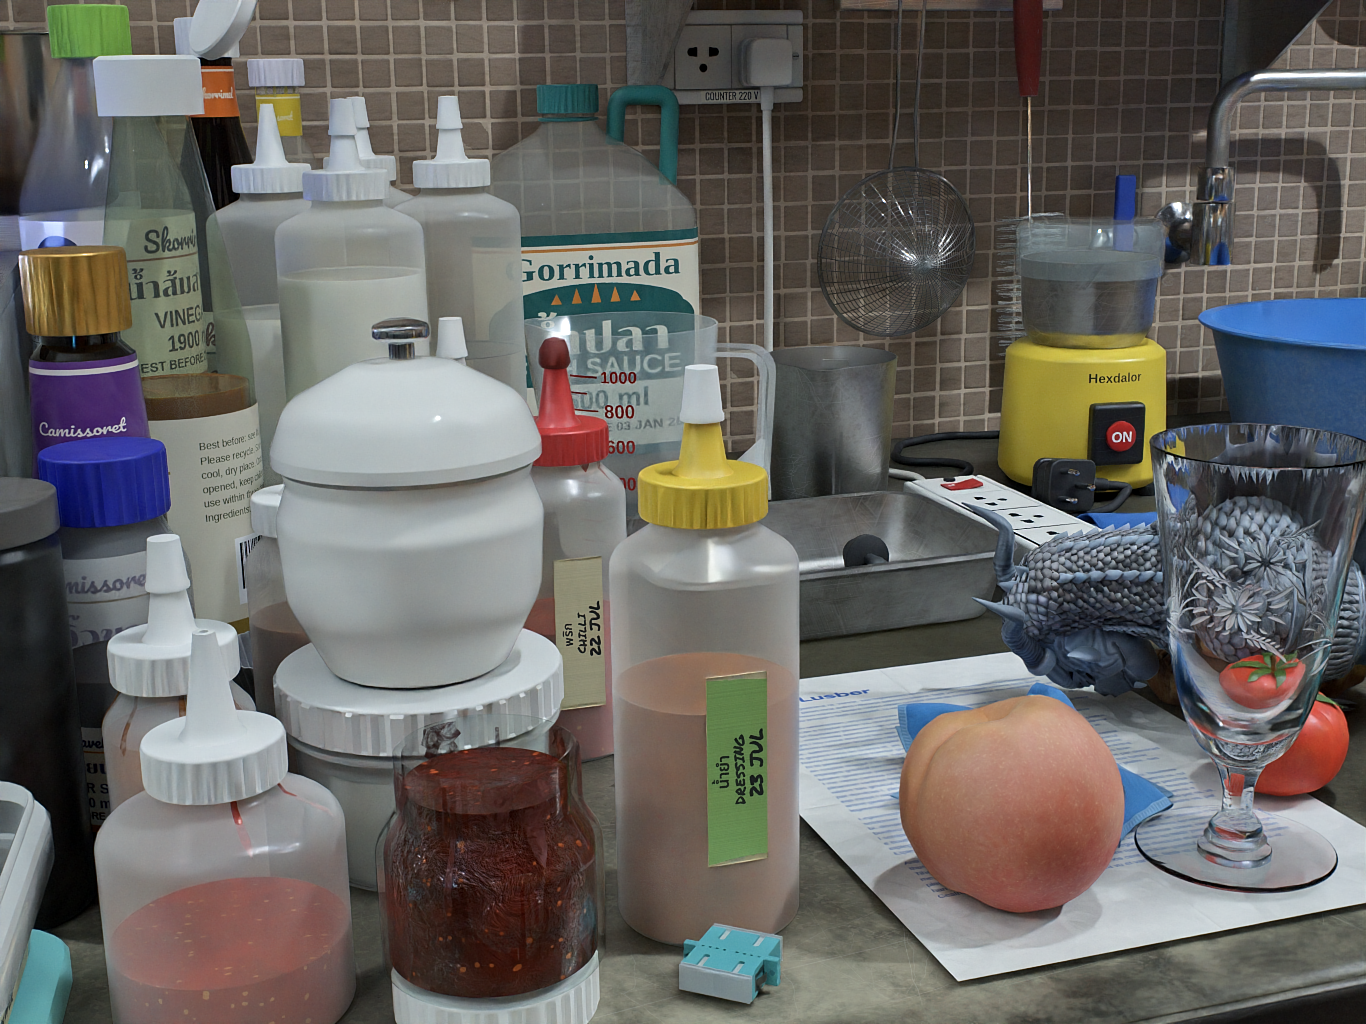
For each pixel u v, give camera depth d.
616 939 0.614
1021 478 1.251
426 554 0.615
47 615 0.608
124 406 0.734
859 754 0.770
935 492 1.121
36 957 0.586
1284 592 0.602
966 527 1.012
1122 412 1.203
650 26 1.293
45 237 0.903
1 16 1.183
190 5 1.218
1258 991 0.572
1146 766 0.751
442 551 0.616
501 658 0.661
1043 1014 0.560
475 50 1.286
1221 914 0.618
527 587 0.650
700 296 1.385
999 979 0.582
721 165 1.365
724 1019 0.560
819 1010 0.565
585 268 1.186
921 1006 0.566
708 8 1.333
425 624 0.623
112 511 0.645
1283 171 1.526
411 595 0.618
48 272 0.711
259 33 1.236
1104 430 1.204
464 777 0.557
